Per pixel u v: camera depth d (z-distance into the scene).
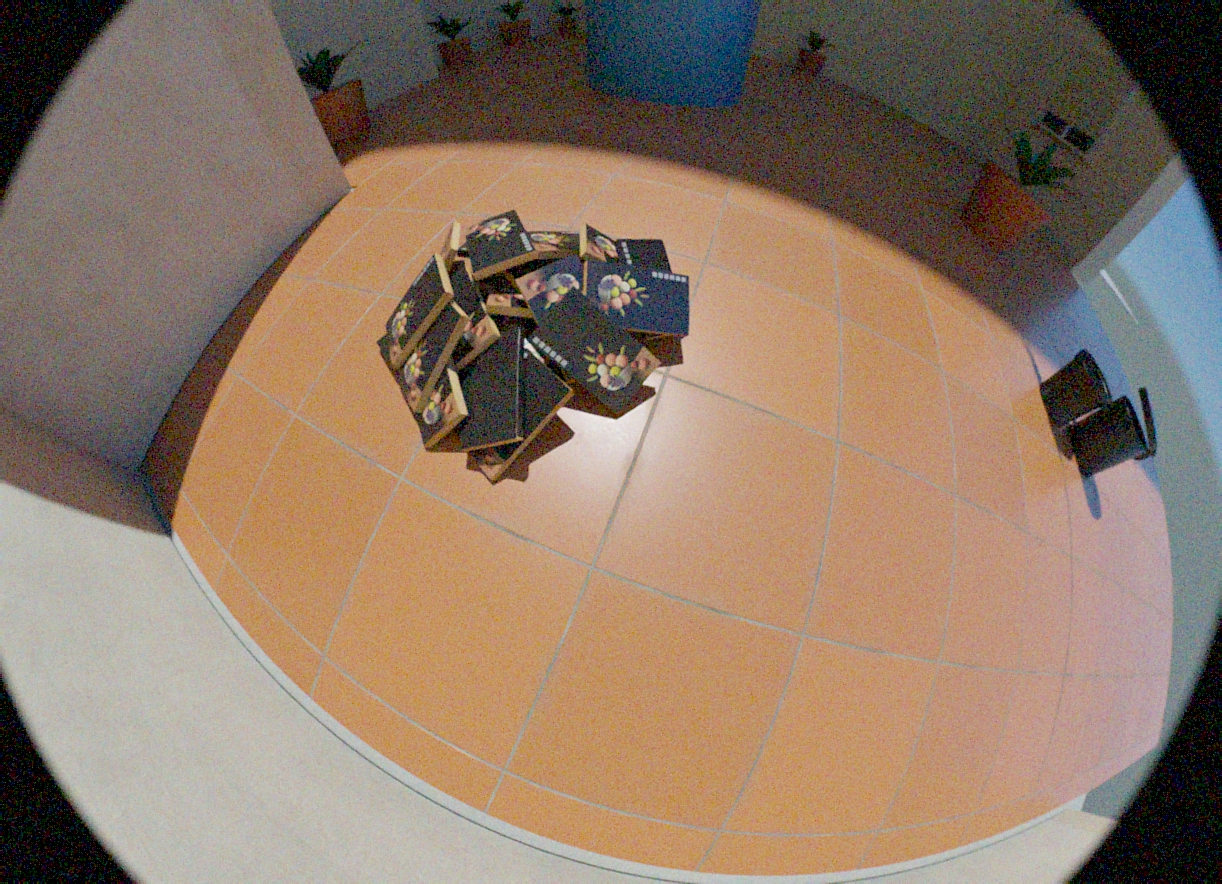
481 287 0.587
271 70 0.387
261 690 0.303
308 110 0.585
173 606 0.286
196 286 0.544
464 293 0.524
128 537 0.291
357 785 0.257
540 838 0.290
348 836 0.169
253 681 0.307
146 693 0.126
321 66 0.779
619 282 0.503
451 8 1.890
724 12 0.765
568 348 0.491
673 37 0.901
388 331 0.537
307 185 0.750
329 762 0.267
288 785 0.186
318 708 0.346
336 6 0.775
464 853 0.226
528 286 0.484
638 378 0.517
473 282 0.529
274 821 0.127
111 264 0.265
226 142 0.415
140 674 0.137
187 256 0.479
